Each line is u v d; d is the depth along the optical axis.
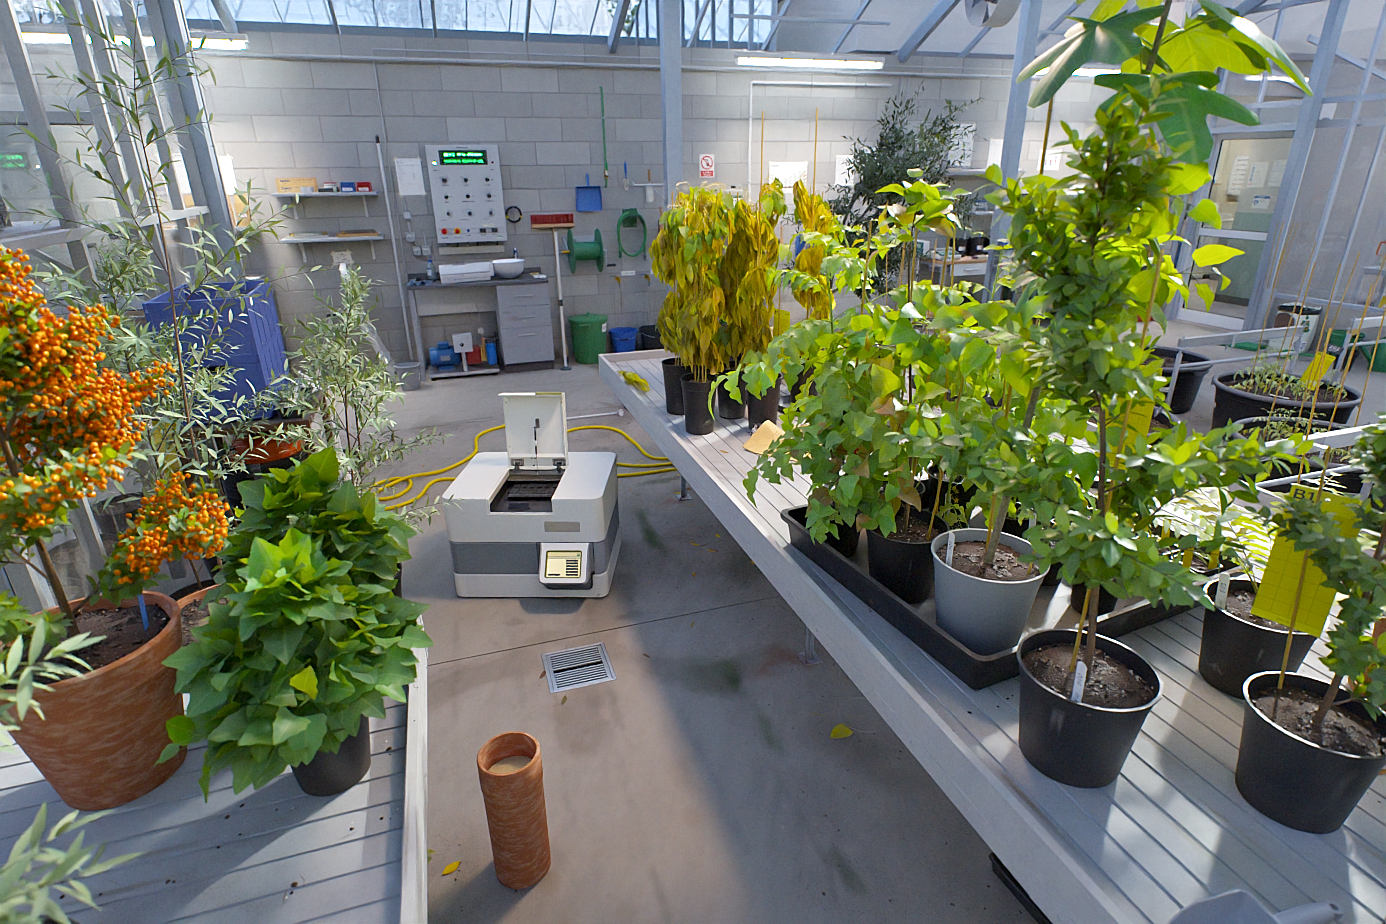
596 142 6.867
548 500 3.305
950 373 1.962
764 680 2.769
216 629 1.149
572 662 2.891
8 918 0.701
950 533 1.624
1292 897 1.121
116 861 0.737
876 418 1.615
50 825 1.268
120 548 1.292
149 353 2.002
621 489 4.413
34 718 1.162
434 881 2.004
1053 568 1.913
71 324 1.135
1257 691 1.317
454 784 2.318
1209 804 1.284
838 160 7.672
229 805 1.304
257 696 1.124
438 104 6.357
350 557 1.407
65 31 5.126
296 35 5.881
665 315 3.171
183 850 1.219
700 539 3.814
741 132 7.258
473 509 3.143
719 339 3.101
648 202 7.209
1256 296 7.769
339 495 1.452
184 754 1.401
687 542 3.786
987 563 1.655
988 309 1.346
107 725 1.229
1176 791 1.311
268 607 1.144
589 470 3.400
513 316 6.694
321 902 1.130
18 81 2.657
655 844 2.105
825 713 2.599
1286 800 1.221
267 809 1.295
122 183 3.354
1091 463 1.388
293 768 1.298
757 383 1.916
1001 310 1.340
